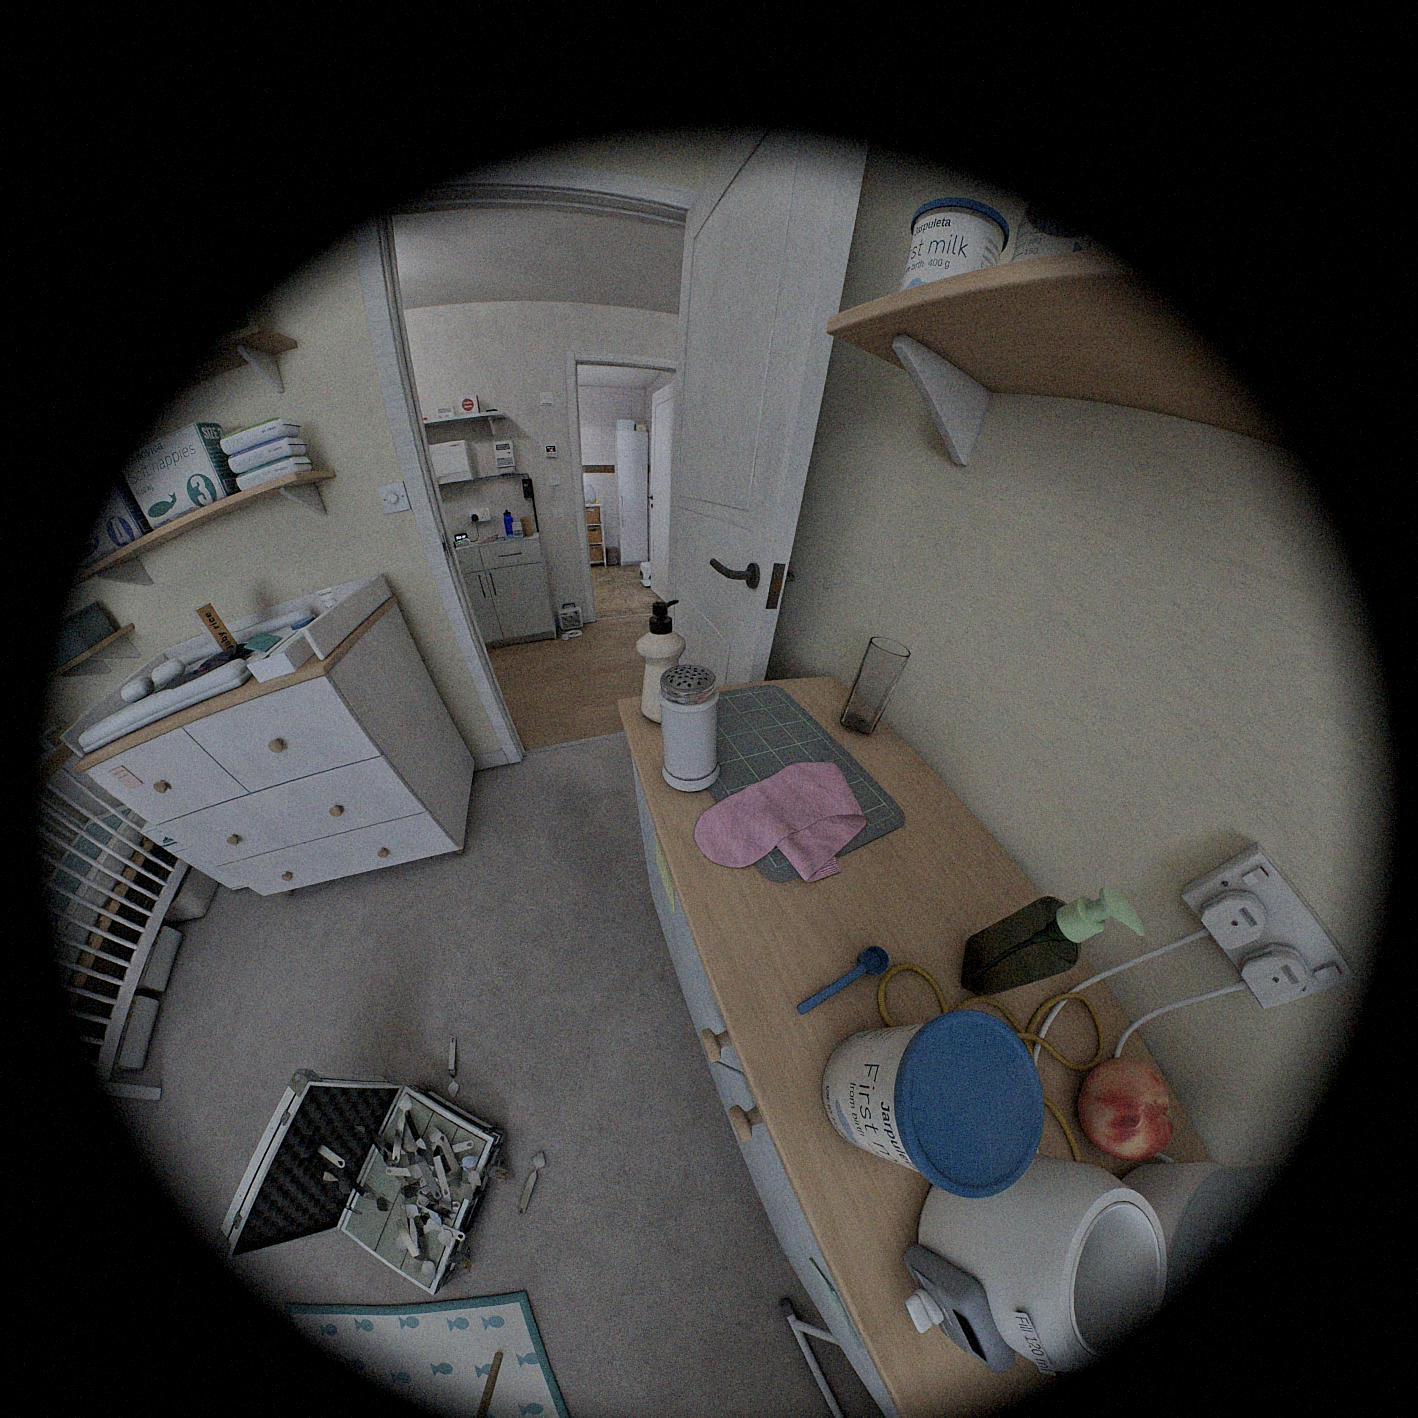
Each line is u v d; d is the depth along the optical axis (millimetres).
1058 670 307
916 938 318
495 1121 678
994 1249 95
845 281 282
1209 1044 167
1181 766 205
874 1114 154
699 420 631
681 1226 571
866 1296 119
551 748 1667
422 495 676
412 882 1104
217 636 453
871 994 279
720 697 567
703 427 623
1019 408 219
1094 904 178
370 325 300
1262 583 104
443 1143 545
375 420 479
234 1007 623
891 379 331
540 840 1310
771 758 475
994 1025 156
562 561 2331
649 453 3257
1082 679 284
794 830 382
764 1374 312
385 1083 577
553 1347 318
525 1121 695
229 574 505
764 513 510
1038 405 201
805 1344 357
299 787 671
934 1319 88
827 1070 228
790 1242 349
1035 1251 79
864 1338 99
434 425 1271
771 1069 234
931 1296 100
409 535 745
